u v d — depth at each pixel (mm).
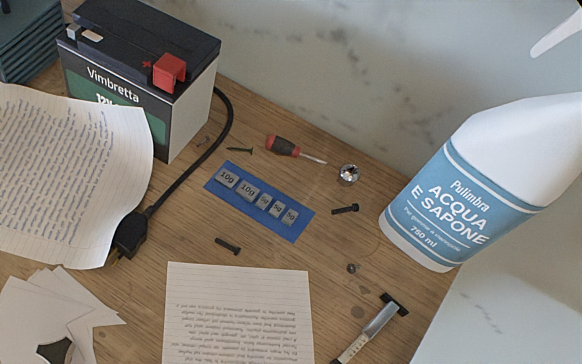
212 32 504
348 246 448
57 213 458
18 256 439
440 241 398
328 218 460
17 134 498
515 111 304
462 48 360
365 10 385
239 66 517
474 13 336
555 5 295
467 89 381
